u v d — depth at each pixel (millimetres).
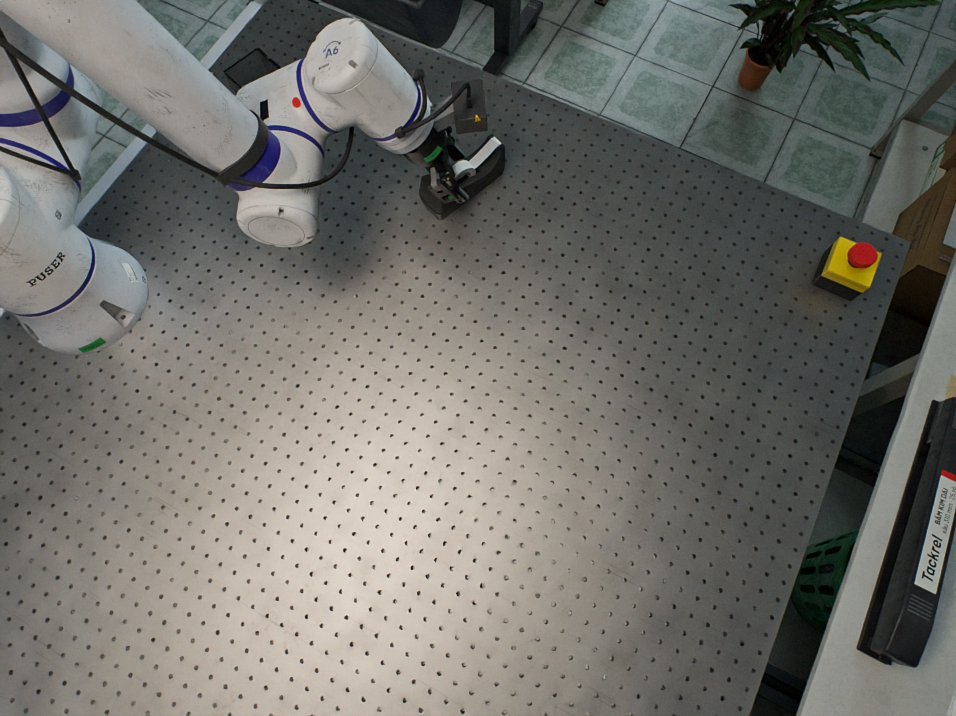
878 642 788
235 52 1187
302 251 1040
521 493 899
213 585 866
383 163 1095
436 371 964
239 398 956
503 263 1024
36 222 798
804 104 2107
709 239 1031
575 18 2256
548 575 861
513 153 1096
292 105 788
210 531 890
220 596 861
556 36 2230
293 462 921
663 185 1068
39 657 840
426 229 1049
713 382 948
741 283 1003
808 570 1438
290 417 944
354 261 1031
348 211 1064
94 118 921
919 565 796
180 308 1009
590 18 2255
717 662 820
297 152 774
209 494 912
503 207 1060
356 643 837
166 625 850
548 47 2213
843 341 966
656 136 2076
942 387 947
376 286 1015
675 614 841
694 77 2155
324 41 754
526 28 2146
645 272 1013
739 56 2182
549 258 1025
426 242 1040
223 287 1020
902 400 1497
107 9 531
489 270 1020
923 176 1792
